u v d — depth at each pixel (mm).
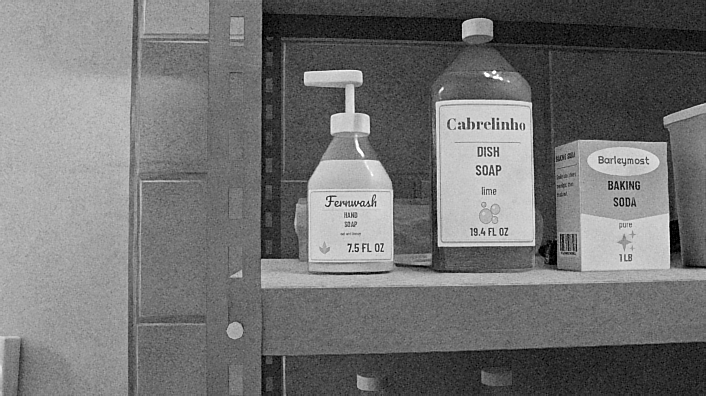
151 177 843
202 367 835
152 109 845
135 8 854
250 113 389
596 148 517
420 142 880
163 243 838
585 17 856
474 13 844
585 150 515
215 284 382
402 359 861
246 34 391
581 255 510
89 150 835
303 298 388
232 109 388
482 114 505
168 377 829
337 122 508
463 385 867
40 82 833
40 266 820
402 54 884
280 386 821
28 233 821
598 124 907
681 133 563
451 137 506
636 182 521
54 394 814
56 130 832
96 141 836
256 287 384
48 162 828
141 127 842
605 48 917
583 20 868
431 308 396
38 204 824
